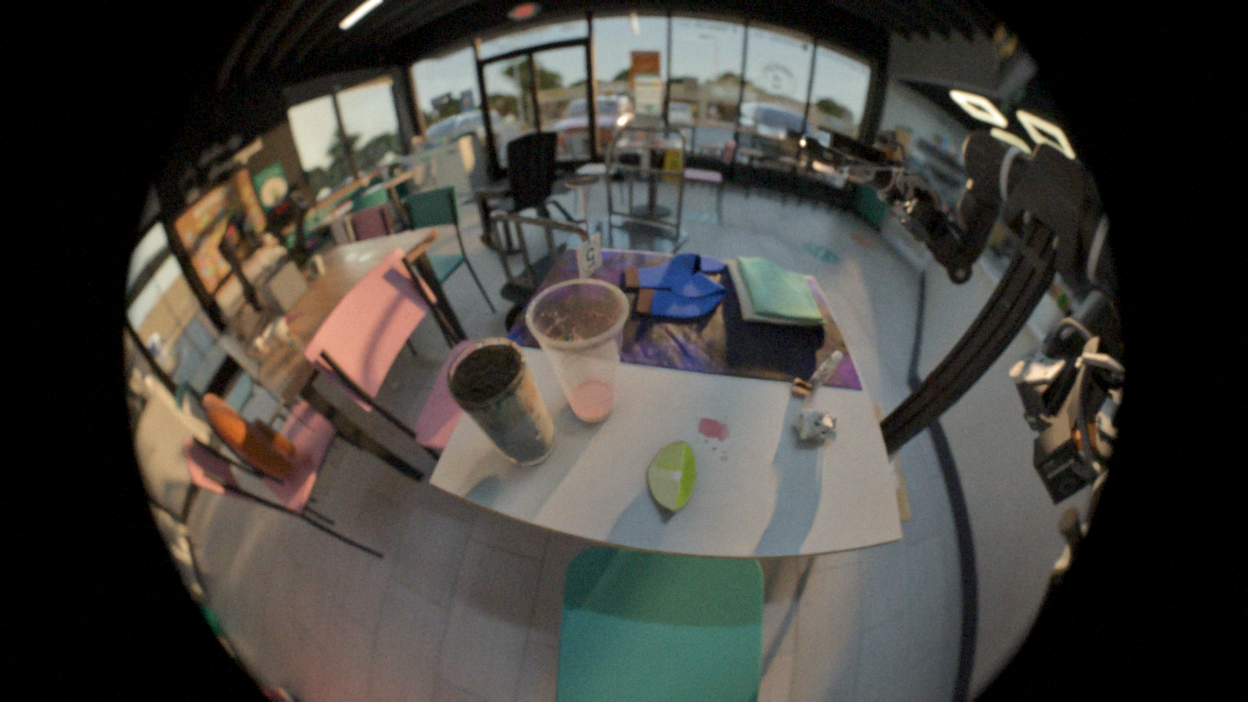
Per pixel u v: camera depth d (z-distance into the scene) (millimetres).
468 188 3756
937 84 1042
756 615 344
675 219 2638
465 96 3100
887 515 226
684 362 418
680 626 348
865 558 647
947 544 530
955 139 1797
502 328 1565
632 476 303
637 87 2792
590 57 2688
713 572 419
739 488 286
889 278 2057
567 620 359
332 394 1194
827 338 449
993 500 396
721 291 533
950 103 1216
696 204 2996
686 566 432
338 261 826
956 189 2415
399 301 619
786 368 405
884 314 1651
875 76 1855
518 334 464
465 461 309
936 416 315
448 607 598
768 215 2883
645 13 2570
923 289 1873
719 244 2263
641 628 350
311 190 1940
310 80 1038
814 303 505
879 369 1289
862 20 1236
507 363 236
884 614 452
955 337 838
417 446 1037
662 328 470
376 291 545
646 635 339
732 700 219
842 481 273
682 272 584
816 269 2045
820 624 520
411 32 1929
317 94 1281
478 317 1641
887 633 386
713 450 322
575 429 346
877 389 1194
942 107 1517
